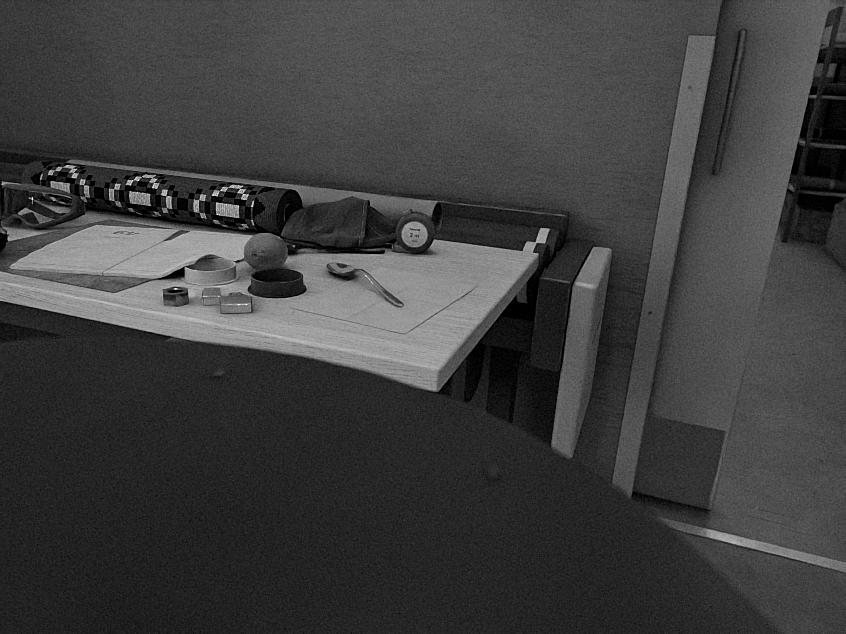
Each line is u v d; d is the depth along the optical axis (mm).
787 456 2130
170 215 1249
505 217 1504
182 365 289
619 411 1641
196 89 1786
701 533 1727
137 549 178
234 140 1792
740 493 1916
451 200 1559
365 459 226
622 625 161
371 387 278
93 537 181
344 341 747
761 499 1893
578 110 1466
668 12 1351
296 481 211
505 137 1539
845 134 5851
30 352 294
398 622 159
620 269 1537
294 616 159
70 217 1176
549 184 1536
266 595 165
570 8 1411
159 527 187
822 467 2077
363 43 1590
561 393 1246
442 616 161
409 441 238
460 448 236
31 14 1901
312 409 257
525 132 1520
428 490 210
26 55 1951
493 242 1275
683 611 167
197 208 1213
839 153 6323
